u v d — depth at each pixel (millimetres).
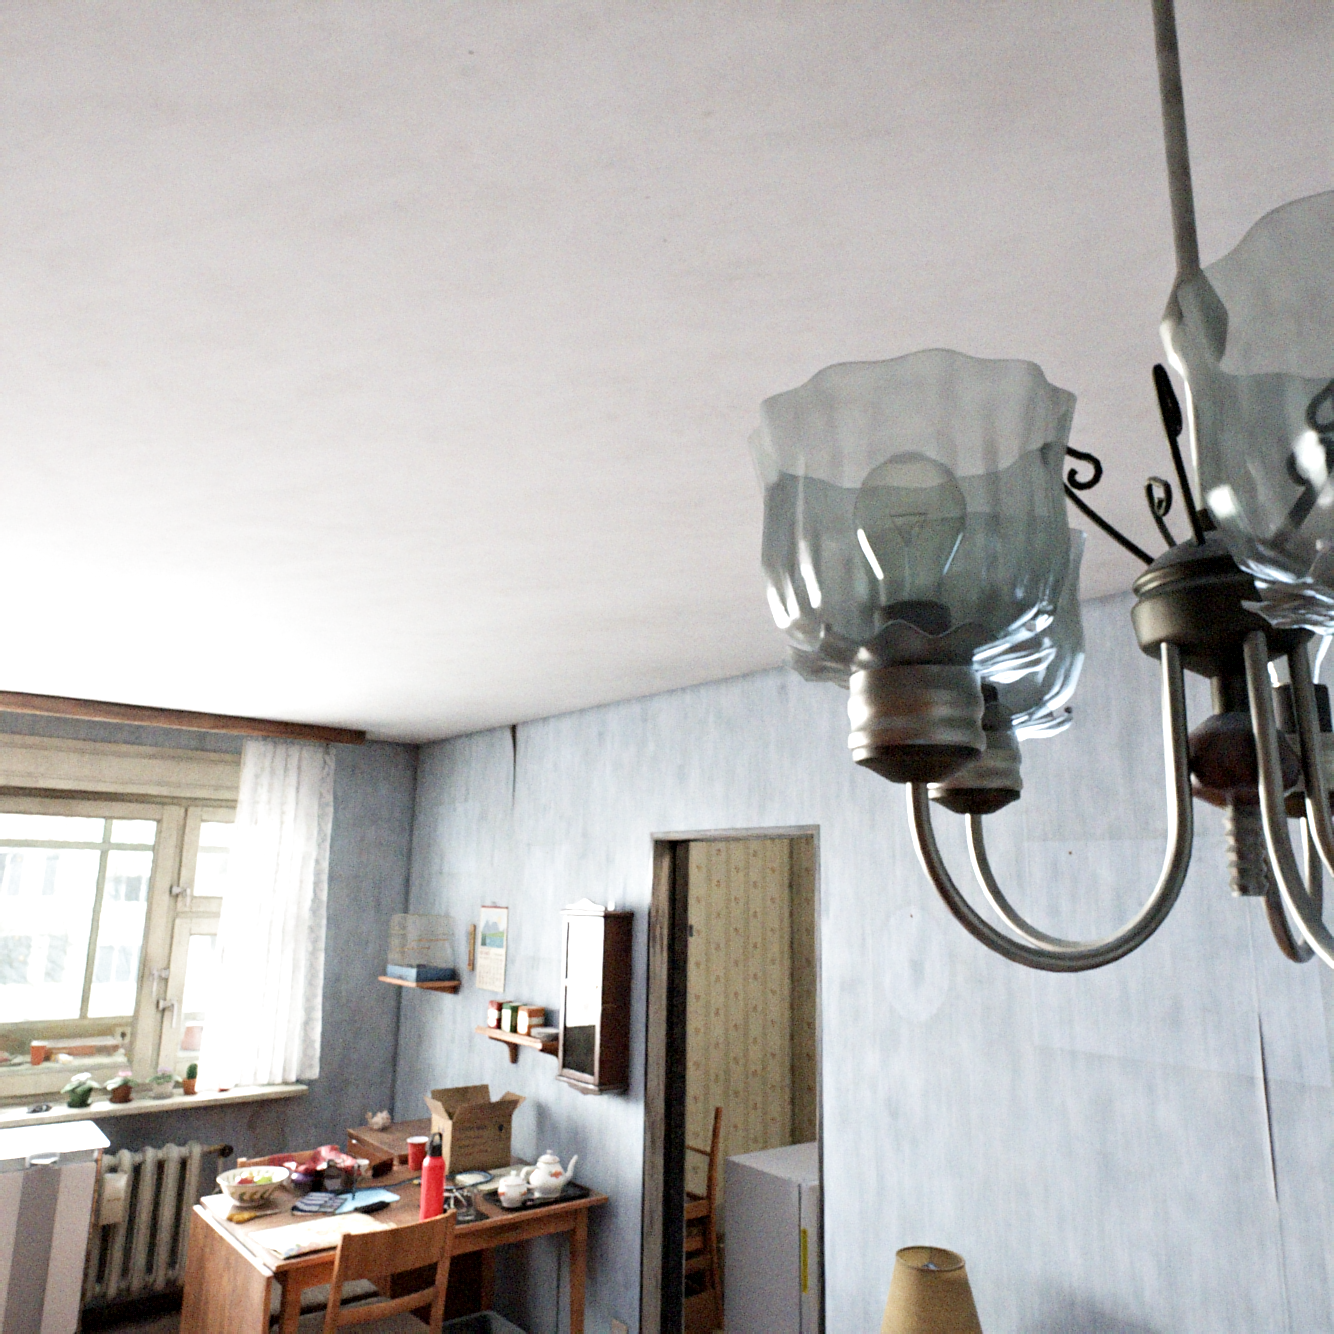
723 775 3620
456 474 1895
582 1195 3699
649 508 2047
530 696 4124
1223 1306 2145
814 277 1264
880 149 1043
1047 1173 2485
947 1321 2366
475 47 925
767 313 1345
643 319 1365
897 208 1133
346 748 5372
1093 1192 2391
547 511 2074
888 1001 2925
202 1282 3404
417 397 1596
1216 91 960
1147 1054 2341
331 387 1569
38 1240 3575
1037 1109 2528
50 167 1093
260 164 1082
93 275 1288
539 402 1605
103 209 1160
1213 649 547
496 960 4641
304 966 4902
